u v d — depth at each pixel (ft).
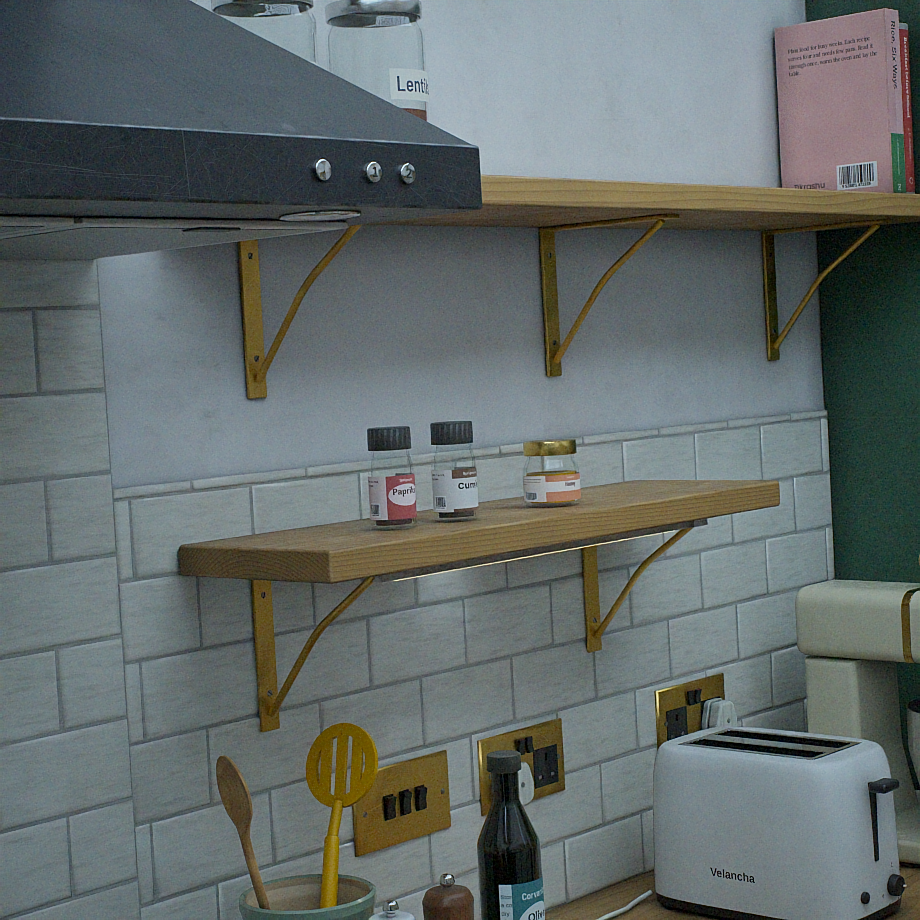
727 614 8.378
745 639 8.478
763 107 8.655
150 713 6.052
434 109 7.068
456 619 7.099
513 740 7.300
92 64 4.249
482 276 7.257
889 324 8.743
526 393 7.441
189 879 6.164
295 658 6.507
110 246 5.121
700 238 8.293
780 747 7.265
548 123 7.547
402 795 6.840
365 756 6.243
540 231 7.488
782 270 8.762
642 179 7.992
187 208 4.297
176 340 6.174
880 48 8.338
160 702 6.081
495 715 7.258
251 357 6.381
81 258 5.581
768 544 8.614
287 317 6.265
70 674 5.829
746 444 8.491
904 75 8.433
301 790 6.524
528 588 7.401
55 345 5.795
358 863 6.721
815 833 6.944
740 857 7.137
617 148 7.869
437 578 7.023
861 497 8.909
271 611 6.403
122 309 6.016
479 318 7.243
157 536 6.076
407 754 6.909
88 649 5.879
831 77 8.509
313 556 5.712
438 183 4.722
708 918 7.276
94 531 5.897
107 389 5.972
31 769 5.723
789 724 8.737
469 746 7.152
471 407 7.208
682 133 8.201
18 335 5.698
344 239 6.067
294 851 6.498
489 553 6.188
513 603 7.334
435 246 7.068
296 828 6.506
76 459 5.851
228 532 6.294
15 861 5.680
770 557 8.625
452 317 7.133
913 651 7.928
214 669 6.245
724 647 8.359
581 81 7.700
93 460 5.898
